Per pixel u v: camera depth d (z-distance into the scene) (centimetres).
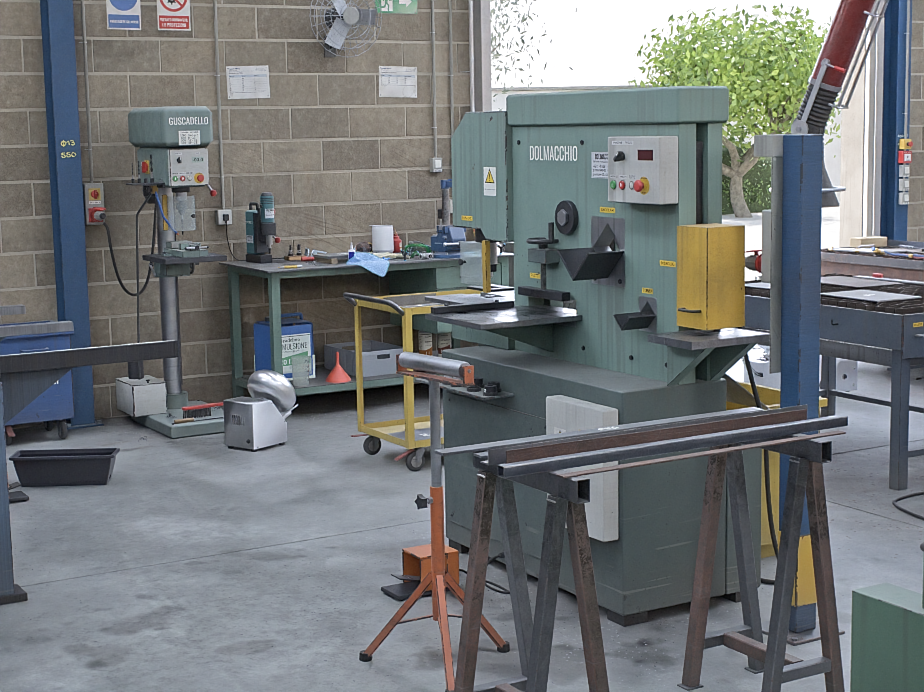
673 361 507.5
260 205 908.9
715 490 454.1
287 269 874.9
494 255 623.4
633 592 514.5
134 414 871.7
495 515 579.4
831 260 1015.9
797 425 429.7
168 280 886.6
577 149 553.1
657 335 502.1
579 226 556.3
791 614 503.3
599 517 509.2
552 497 385.1
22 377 566.9
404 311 738.6
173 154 839.9
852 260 999.3
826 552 432.5
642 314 528.5
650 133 515.6
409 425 746.0
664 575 520.4
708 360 519.4
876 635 249.6
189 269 878.3
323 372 948.7
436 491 469.4
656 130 512.7
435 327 934.4
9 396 565.3
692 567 526.2
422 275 943.3
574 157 555.1
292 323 943.0
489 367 574.7
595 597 393.5
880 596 249.9
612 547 515.6
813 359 492.7
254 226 917.0
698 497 524.0
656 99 508.0
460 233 926.7
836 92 757.5
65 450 749.3
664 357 519.7
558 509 384.5
